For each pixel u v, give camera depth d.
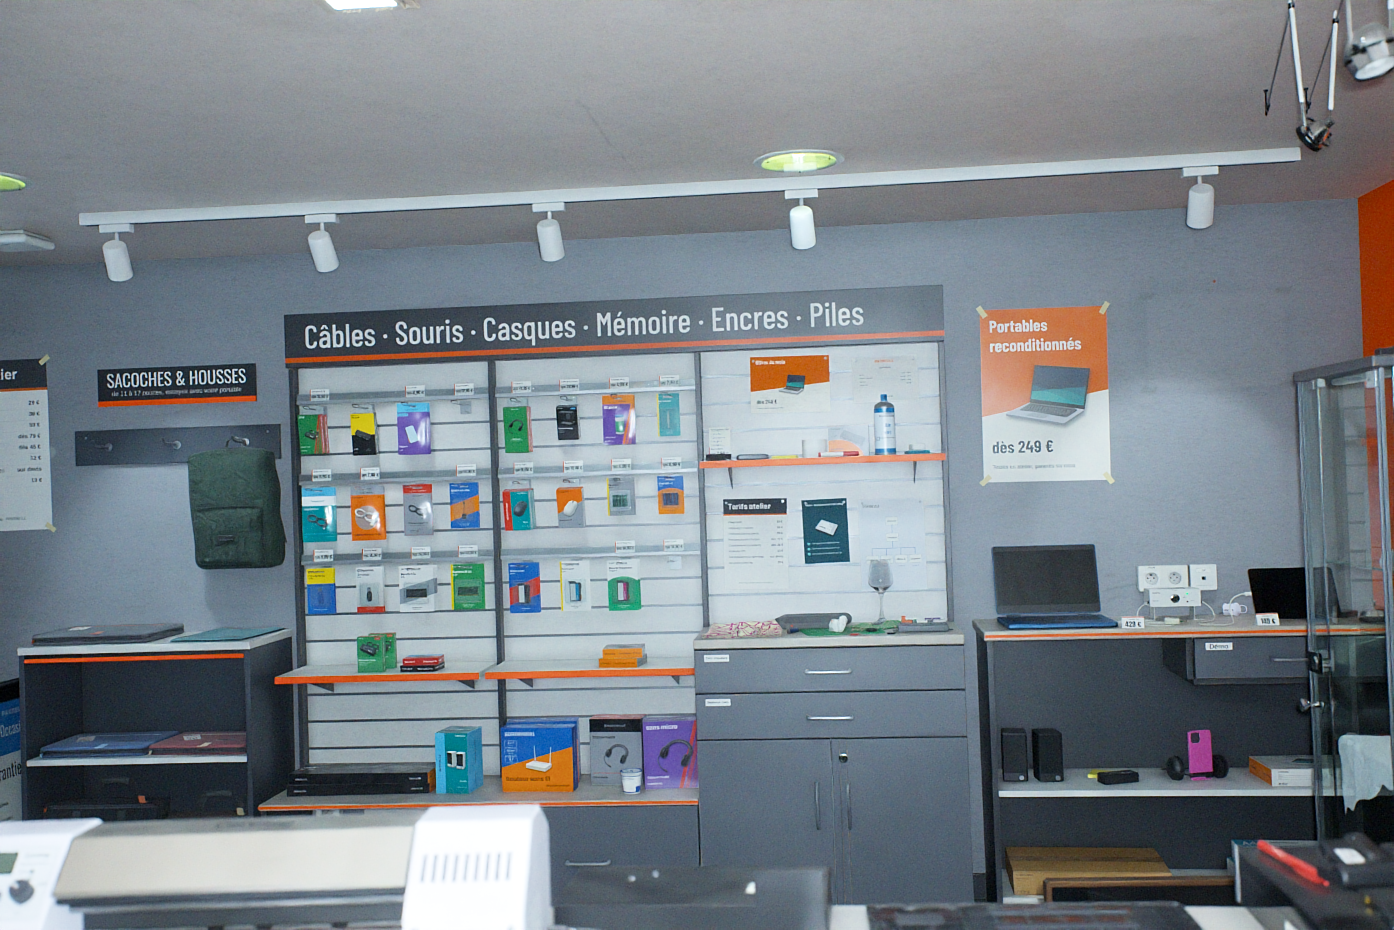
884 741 4.138
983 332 4.520
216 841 1.341
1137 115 3.253
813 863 4.156
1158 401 4.466
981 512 4.517
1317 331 4.421
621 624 4.599
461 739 4.376
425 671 4.417
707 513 4.574
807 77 2.839
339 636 4.692
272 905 1.339
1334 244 4.419
